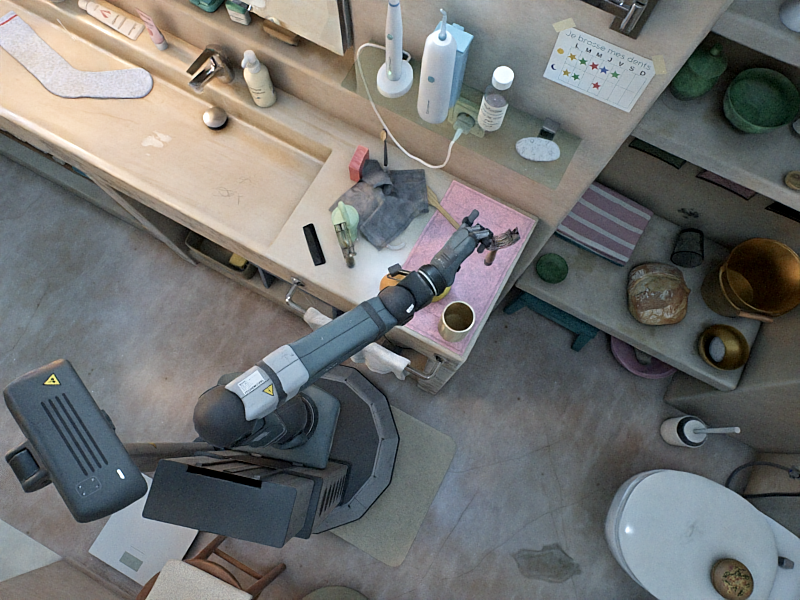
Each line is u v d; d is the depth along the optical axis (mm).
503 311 2109
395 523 1913
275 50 1230
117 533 1880
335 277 1234
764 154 1120
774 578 1477
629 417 2020
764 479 1893
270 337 2081
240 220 1284
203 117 1400
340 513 1691
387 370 1419
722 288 1502
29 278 2129
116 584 1864
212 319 2096
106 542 1872
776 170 1111
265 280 1934
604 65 791
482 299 1222
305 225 1264
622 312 1654
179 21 1308
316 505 1062
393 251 1251
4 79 1385
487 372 2056
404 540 1898
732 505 1517
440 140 1190
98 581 1856
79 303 2107
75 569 1854
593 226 1671
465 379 2048
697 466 1979
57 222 2188
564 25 764
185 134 1393
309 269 1238
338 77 1214
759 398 1569
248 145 1401
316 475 1125
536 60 848
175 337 2077
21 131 1389
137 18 1400
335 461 1708
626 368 1964
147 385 2031
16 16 1481
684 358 1621
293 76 1265
